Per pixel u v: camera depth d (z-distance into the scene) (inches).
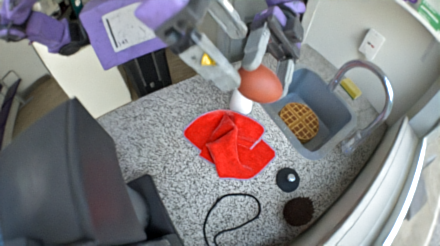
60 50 14.54
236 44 68.47
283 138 18.76
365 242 7.47
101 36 16.78
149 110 20.35
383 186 9.58
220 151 16.19
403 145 11.62
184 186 15.78
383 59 17.55
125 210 6.15
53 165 4.13
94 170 5.23
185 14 4.84
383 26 14.83
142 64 31.36
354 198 12.24
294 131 24.03
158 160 17.07
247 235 13.43
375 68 10.98
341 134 19.08
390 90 10.28
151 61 31.97
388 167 10.45
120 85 57.52
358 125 20.02
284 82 10.59
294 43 10.04
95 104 56.55
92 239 3.16
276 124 19.64
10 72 47.59
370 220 8.27
